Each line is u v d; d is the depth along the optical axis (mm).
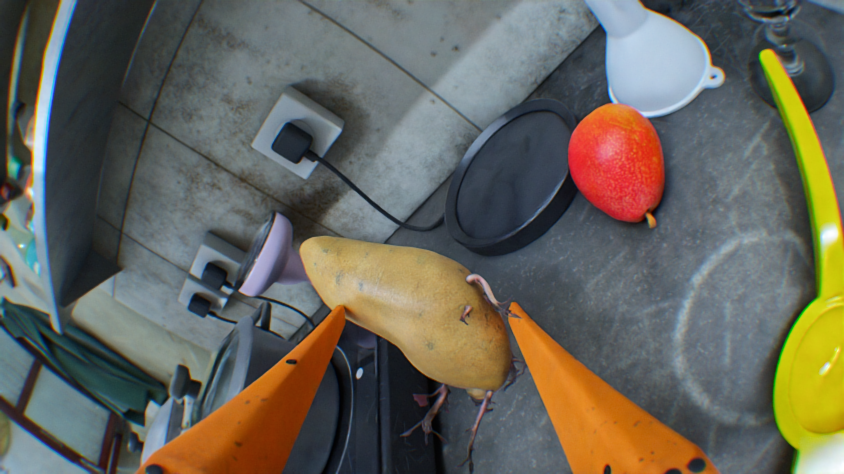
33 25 266
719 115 200
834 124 96
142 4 289
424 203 531
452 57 408
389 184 510
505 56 409
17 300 683
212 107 420
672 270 196
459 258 399
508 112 421
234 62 388
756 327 126
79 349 687
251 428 70
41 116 213
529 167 350
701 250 182
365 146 473
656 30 223
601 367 206
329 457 278
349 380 321
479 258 371
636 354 190
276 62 396
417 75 420
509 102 445
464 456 251
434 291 156
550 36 392
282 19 365
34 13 254
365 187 510
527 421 228
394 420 263
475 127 465
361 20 375
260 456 68
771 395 96
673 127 238
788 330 104
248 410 75
